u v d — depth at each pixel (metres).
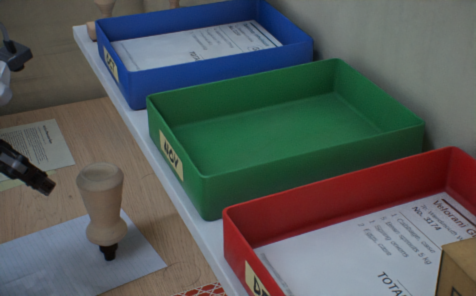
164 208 1.350
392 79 0.777
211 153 0.754
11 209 1.354
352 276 0.582
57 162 1.488
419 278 0.581
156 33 0.992
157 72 0.826
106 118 1.650
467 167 0.663
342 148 0.680
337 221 0.651
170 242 1.264
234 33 0.986
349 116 0.820
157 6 1.584
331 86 0.861
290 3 0.968
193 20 1.004
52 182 1.007
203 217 0.655
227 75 0.864
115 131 1.599
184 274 1.193
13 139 1.569
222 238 0.637
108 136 1.580
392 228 0.635
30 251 1.247
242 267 0.570
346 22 0.842
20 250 1.250
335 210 0.647
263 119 0.816
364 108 0.812
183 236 1.278
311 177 0.681
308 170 0.675
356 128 0.796
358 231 0.632
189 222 0.668
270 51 0.872
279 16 0.971
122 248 1.250
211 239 0.636
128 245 1.256
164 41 0.963
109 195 1.126
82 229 1.297
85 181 1.119
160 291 1.159
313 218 0.640
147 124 0.814
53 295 1.154
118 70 0.859
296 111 0.831
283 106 0.842
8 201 1.376
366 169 0.640
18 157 0.918
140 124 0.814
